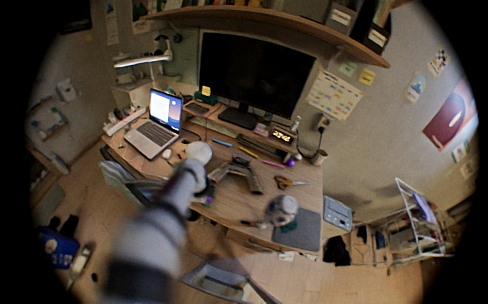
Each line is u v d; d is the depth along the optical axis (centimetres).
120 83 69.0
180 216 10.5
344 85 49.7
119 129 58.5
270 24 43.0
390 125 49.3
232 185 54.0
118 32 56.7
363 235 108.4
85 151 100.8
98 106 103.7
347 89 50.2
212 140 68.8
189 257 77.8
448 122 25.0
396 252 86.9
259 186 51.1
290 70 46.0
